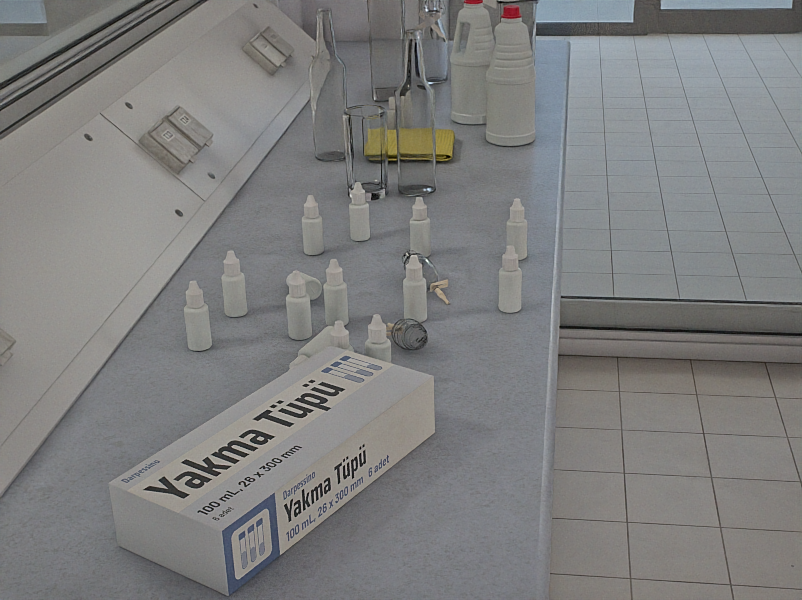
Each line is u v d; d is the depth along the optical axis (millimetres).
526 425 1308
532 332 1517
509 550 1105
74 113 1840
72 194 1677
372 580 1071
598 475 2834
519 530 1133
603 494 2761
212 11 2548
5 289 1434
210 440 1163
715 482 2792
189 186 1929
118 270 1626
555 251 1761
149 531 1090
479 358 1456
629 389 3208
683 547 2570
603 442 2967
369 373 1279
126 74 2055
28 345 1393
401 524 1147
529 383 1395
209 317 1588
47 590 1073
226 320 1578
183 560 1075
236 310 1579
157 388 1412
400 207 1952
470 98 2348
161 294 1661
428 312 1581
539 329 1524
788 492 2747
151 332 1551
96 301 1543
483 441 1281
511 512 1160
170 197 1862
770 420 3040
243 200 2006
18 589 1076
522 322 1544
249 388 1405
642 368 3314
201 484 1093
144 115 1991
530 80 2193
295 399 1232
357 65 2857
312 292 1601
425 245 1745
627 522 2659
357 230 1812
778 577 2469
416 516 1158
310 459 1126
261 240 1837
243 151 2160
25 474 1250
